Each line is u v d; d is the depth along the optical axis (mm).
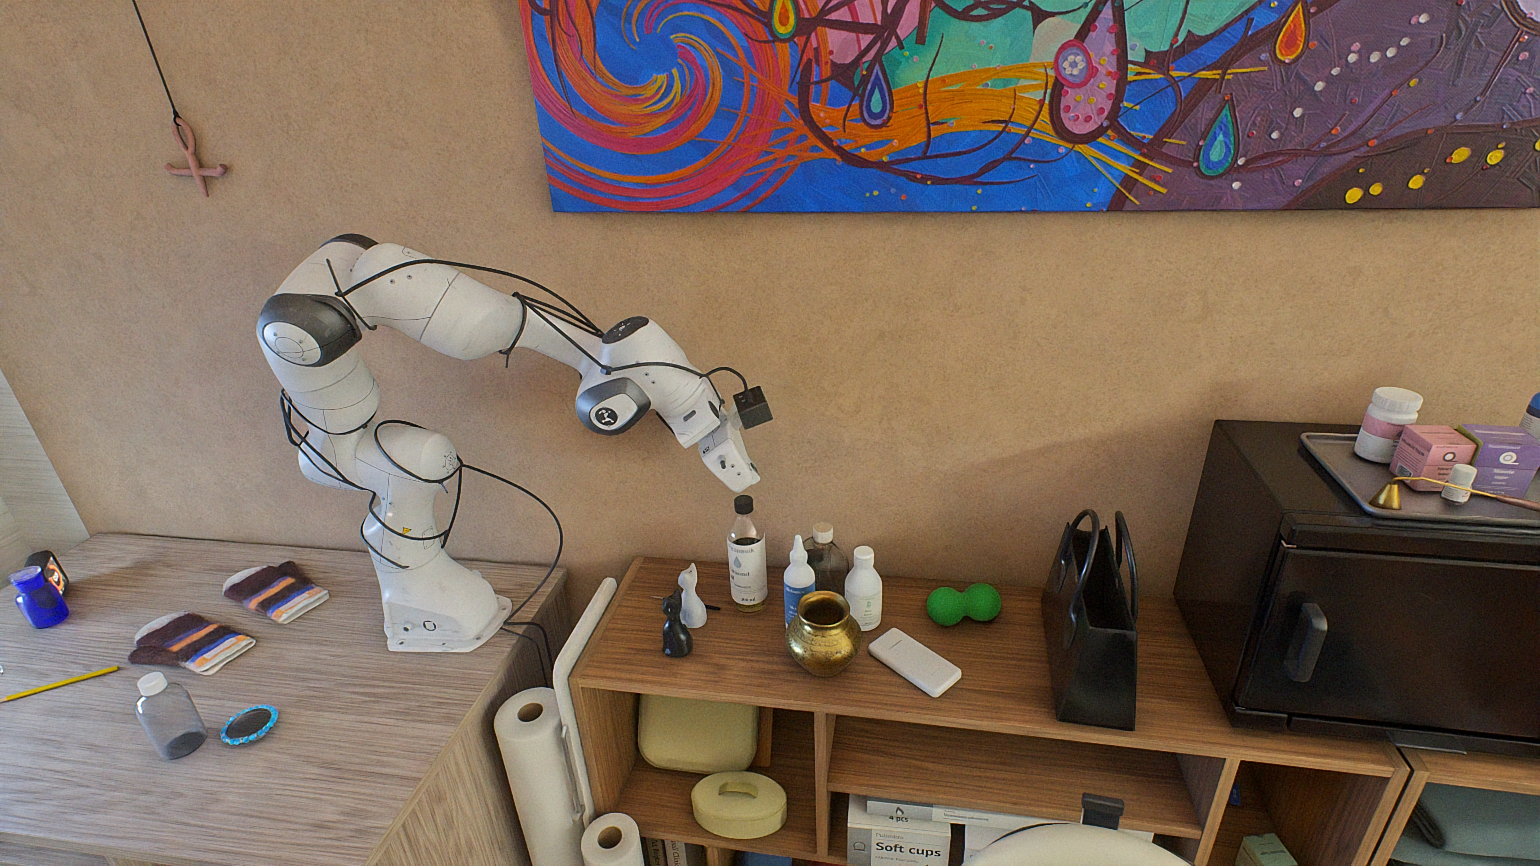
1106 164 1040
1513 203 983
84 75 1275
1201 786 1161
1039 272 1155
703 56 1065
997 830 1244
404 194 1273
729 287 1248
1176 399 1206
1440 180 985
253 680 1307
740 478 1117
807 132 1086
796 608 1267
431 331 1014
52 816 1089
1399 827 1078
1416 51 930
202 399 1541
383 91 1202
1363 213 1049
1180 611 1296
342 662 1337
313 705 1251
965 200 1091
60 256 1444
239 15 1188
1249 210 1071
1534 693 977
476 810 1288
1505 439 946
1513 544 896
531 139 1196
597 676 1229
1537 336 1082
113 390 1570
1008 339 1209
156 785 1127
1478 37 915
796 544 1233
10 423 1660
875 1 1000
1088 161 1042
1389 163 986
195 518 1695
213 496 1656
